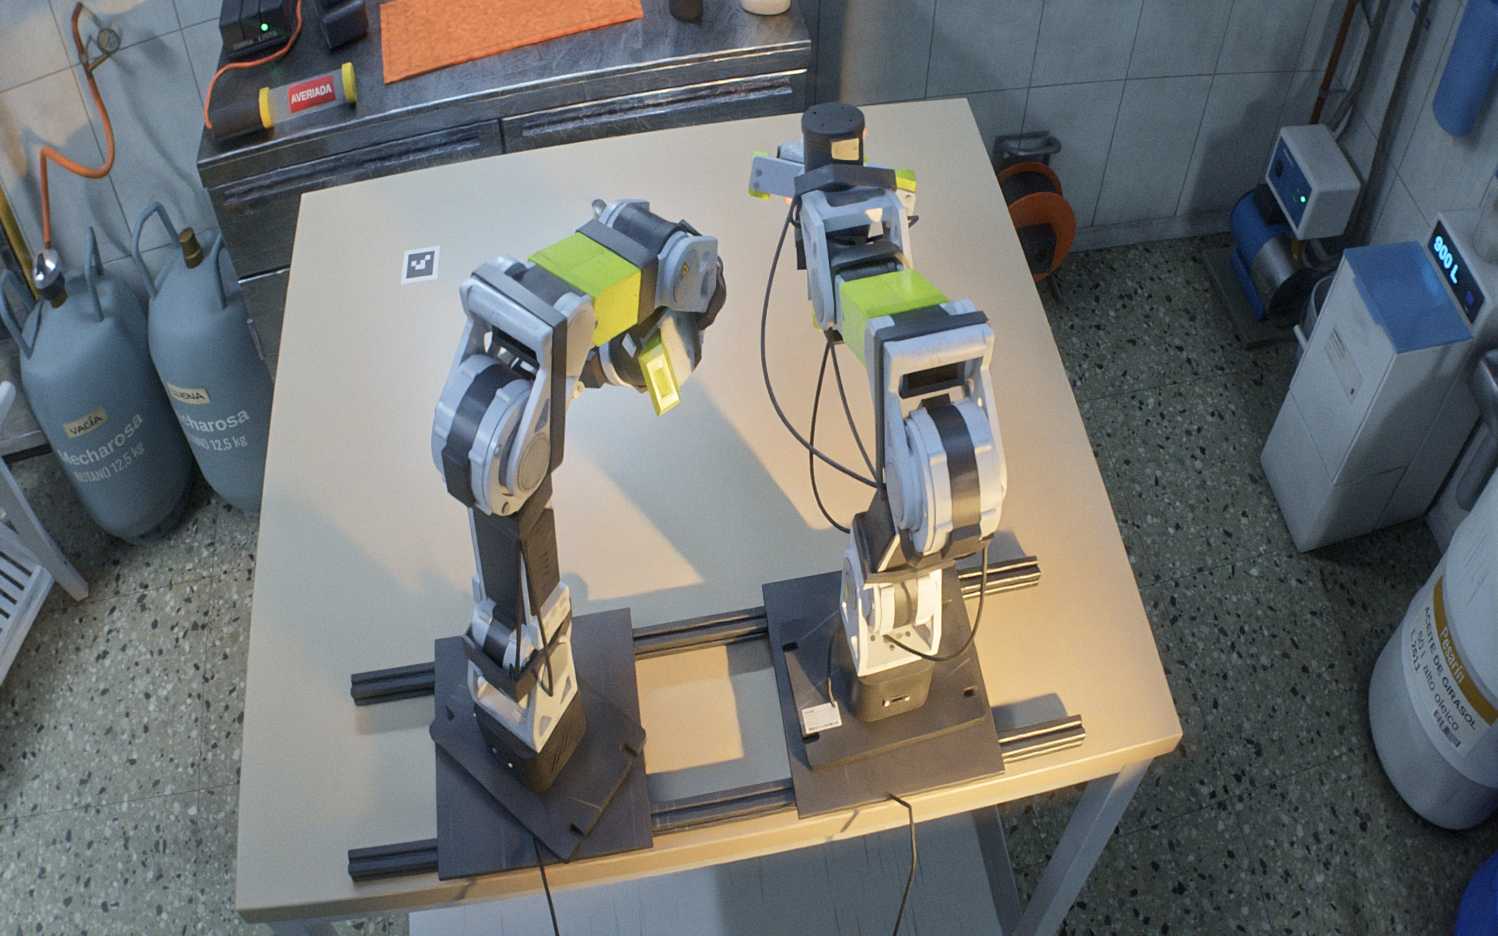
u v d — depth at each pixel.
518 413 0.751
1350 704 2.089
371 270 1.354
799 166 1.044
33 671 1.993
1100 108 2.432
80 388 1.817
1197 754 2.032
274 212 1.518
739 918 1.625
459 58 1.520
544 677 0.902
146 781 1.901
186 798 1.893
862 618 0.957
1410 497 2.239
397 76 1.500
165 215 1.874
